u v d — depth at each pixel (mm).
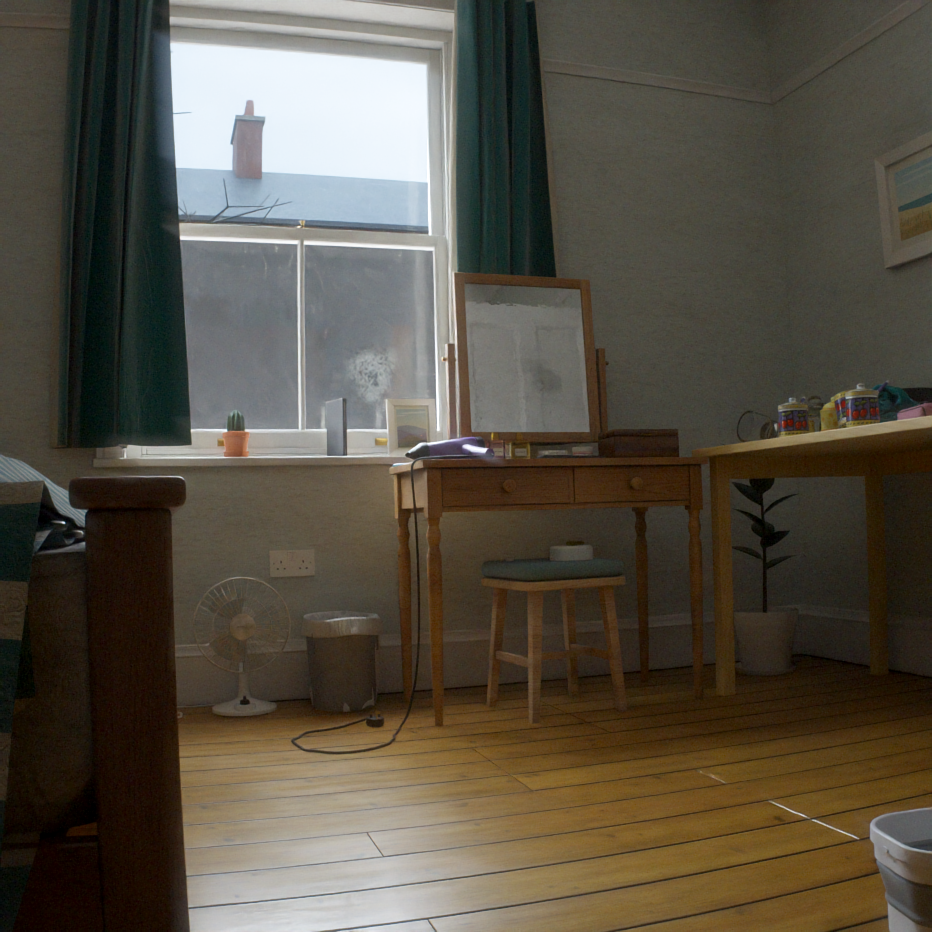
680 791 1992
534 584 2742
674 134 3766
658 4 3791
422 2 3464
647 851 1631
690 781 2060
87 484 649
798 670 3412
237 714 2883
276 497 3205
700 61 3831
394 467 3060
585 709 2902
